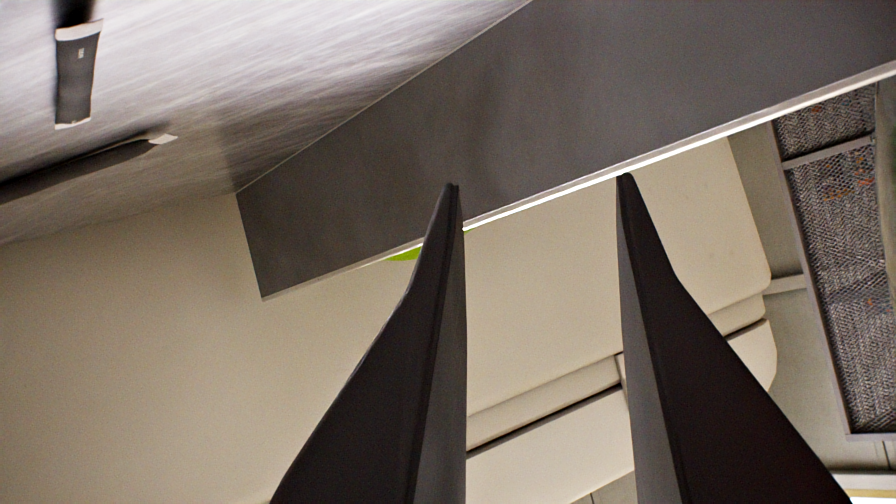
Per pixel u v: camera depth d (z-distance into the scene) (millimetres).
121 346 663
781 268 4184
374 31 372
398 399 150
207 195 657
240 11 300
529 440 832
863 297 3256
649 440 161
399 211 511
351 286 758
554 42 390
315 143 571
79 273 658
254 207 661
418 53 432
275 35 337
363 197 538
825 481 132
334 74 422
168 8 277
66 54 268
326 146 561
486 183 445
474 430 806
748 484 133
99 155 422
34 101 325
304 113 485
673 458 138
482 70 431
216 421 686
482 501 799
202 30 306
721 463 136
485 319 814
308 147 580
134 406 660
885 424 3463
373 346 159
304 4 313
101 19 254
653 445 157
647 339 155
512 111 420
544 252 858
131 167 484
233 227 719
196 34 309
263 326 716
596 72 375
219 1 285
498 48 419
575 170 395
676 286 162
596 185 903
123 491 646
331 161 560
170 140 429
